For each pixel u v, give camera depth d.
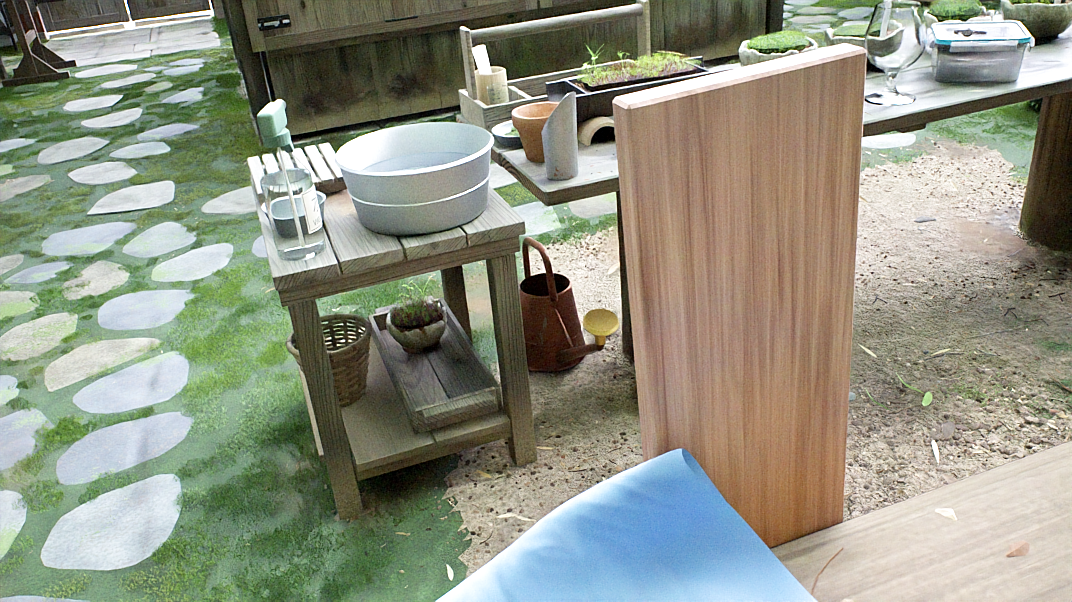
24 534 1.455
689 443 0.322
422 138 1.415
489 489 1.454
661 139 0.266
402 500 1.446
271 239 1.303
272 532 1.405
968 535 0.355
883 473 1.415
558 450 1.526
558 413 1.630
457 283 1.750
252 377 1.840
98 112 4.113
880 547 0.353
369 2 3.245
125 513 1.479
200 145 3.435
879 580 0.338
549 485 1.451
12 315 2.213
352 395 1.510
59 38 6.292
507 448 1.550
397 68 3.402
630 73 1.482
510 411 1.450
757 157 0.281
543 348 1.734
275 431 1.655
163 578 1.335
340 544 1.366
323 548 1.362
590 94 1.417
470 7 3.367
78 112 4.148
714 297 0.299
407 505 1.434
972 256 2.044
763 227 0.294
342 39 3.269
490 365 1.800
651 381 0.304
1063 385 1.558
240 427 1.678
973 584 0.333
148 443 1.656
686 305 0.296
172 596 1.300
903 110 1.459
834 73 0.279
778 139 0.281
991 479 0.383
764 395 0.326
